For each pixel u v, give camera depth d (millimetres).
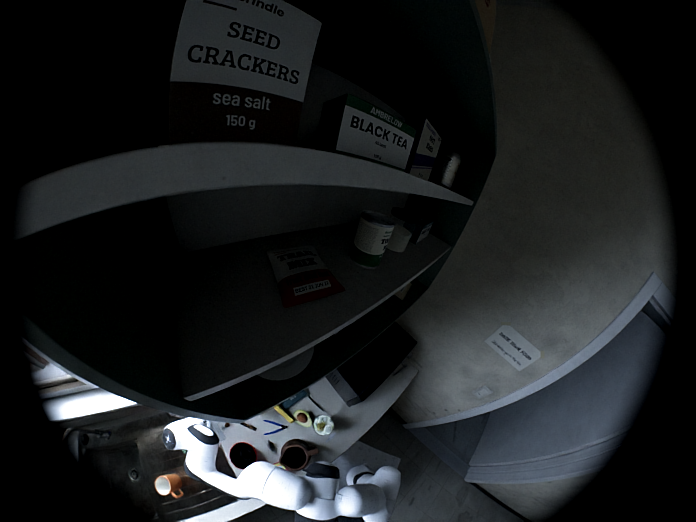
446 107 254
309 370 347
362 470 415
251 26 50
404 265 401
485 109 184
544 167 280
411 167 296
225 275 244
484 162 430
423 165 329
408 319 899
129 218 83
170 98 51
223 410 155
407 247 495
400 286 329
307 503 141
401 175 123
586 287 209
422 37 92
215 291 212
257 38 61
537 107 219
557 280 304
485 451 635
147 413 256
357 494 175
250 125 109
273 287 254
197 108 71
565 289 278
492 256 505
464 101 197
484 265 536
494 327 517
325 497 162
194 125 77
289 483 167
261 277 265
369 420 598
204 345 143
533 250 372
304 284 252
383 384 781
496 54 221
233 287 230
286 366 332
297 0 58
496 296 507
